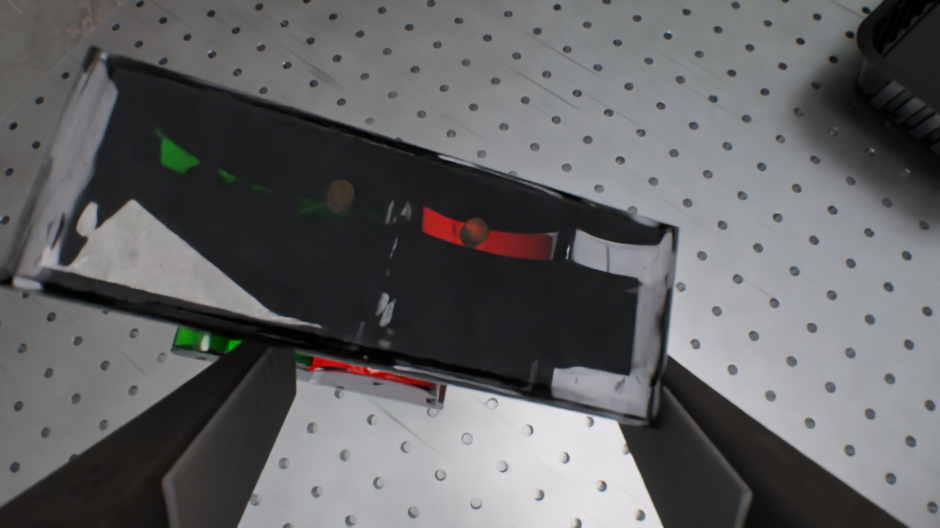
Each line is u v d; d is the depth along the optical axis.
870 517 0.060
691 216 0.388
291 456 0.355
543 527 0.339
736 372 0.360
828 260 0.377
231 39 0.440
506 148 0.407
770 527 0.062
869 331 0.363
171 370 0.372
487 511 0.342
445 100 0.419
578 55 0.425
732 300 0.372
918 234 0.379
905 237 0.379
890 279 0.372
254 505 0.348
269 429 0.100
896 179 0.390
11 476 0.357
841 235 0.381
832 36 0.423
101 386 0.370
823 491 0.064
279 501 0.348
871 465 0.342
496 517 0.341
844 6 0.429
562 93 0.417
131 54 0.439
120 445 0.068
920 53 0.416
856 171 0.393
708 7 0.433
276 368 0.103
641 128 0.407
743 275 0.376
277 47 0.436
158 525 0.063
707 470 0.074
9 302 0.388
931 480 0.338
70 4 0.421
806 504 0.061
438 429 0.356
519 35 0.432
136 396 0.368
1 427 0.365
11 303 0.388
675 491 0.084
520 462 0.349
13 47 0.406
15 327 0.383
